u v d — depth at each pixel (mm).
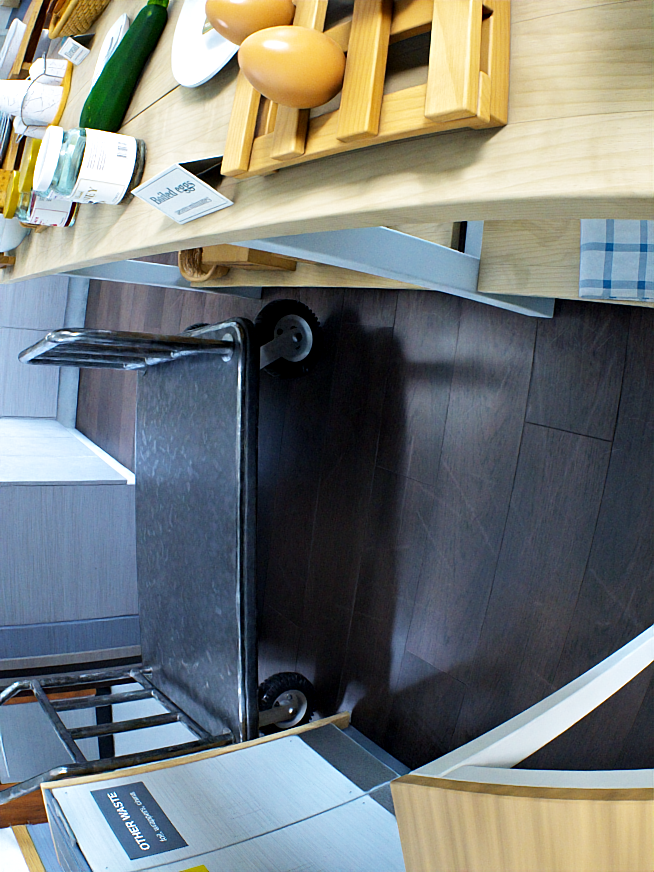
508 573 1115
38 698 1447
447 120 214
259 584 1806
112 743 3127
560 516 1030
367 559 1433
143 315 2594
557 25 192
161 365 1687
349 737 1343
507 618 1109
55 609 2194
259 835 965
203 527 1466
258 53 234
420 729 1270
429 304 1291
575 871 213
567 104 194
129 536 2353
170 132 493
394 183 271
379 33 235
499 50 208
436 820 288
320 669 1566
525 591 1081
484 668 1143
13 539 2050
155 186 402
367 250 758
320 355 1568
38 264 939
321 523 1574
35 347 1304
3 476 2053
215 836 938
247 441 1336
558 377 1040
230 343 1368
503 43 209
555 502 1040
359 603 1451
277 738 1305
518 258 832
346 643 1485
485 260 880
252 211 371
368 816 1052
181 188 392
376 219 304
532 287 815
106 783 1026
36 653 2146
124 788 1023
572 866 215
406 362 1345
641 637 534
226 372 1385
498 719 1103
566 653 996
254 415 1345
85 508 2217
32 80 950
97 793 985
